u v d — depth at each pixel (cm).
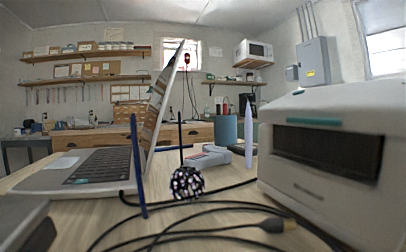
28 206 8.3
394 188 6.4
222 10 179.8
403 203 5.6
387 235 6.0
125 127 136.1
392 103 7.0
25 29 120.2
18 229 5.6
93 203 18.0
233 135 54.1
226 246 12.2
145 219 16.1
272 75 228.2
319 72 143.9
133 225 14.8
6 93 103.9
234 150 44.9
